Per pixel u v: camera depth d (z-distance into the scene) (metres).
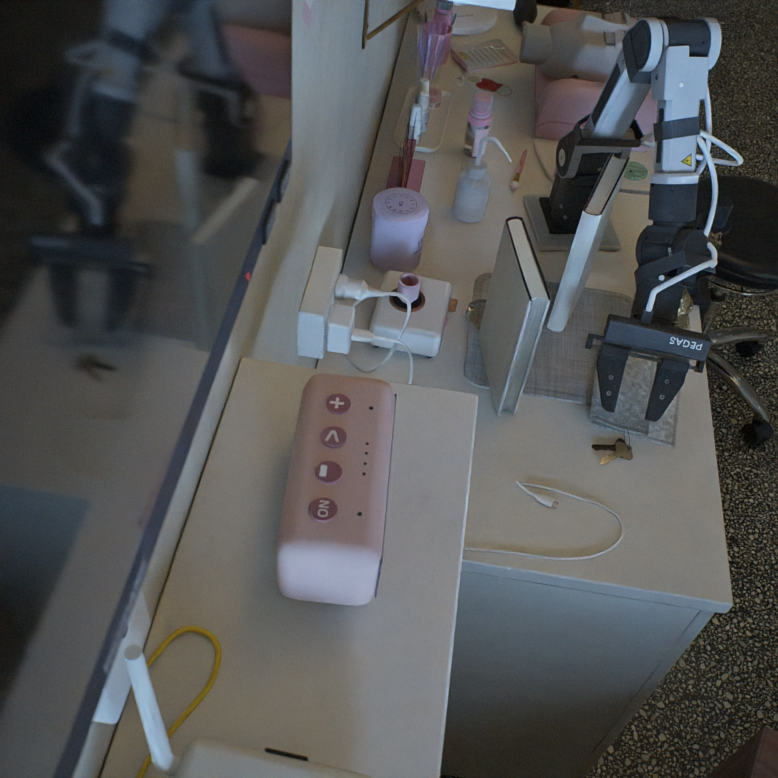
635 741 1.725
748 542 2.038
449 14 1.738
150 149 0.235
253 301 0.735
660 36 1.085
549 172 1.572
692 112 1.112
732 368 2.206
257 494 0.636
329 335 1.037
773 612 1.930
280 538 0.544
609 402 1.184
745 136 3.099
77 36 0.180
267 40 0.349
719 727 1.758
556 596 1.109
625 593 1.081
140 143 0.227
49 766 0.235
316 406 0.604
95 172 0.201
